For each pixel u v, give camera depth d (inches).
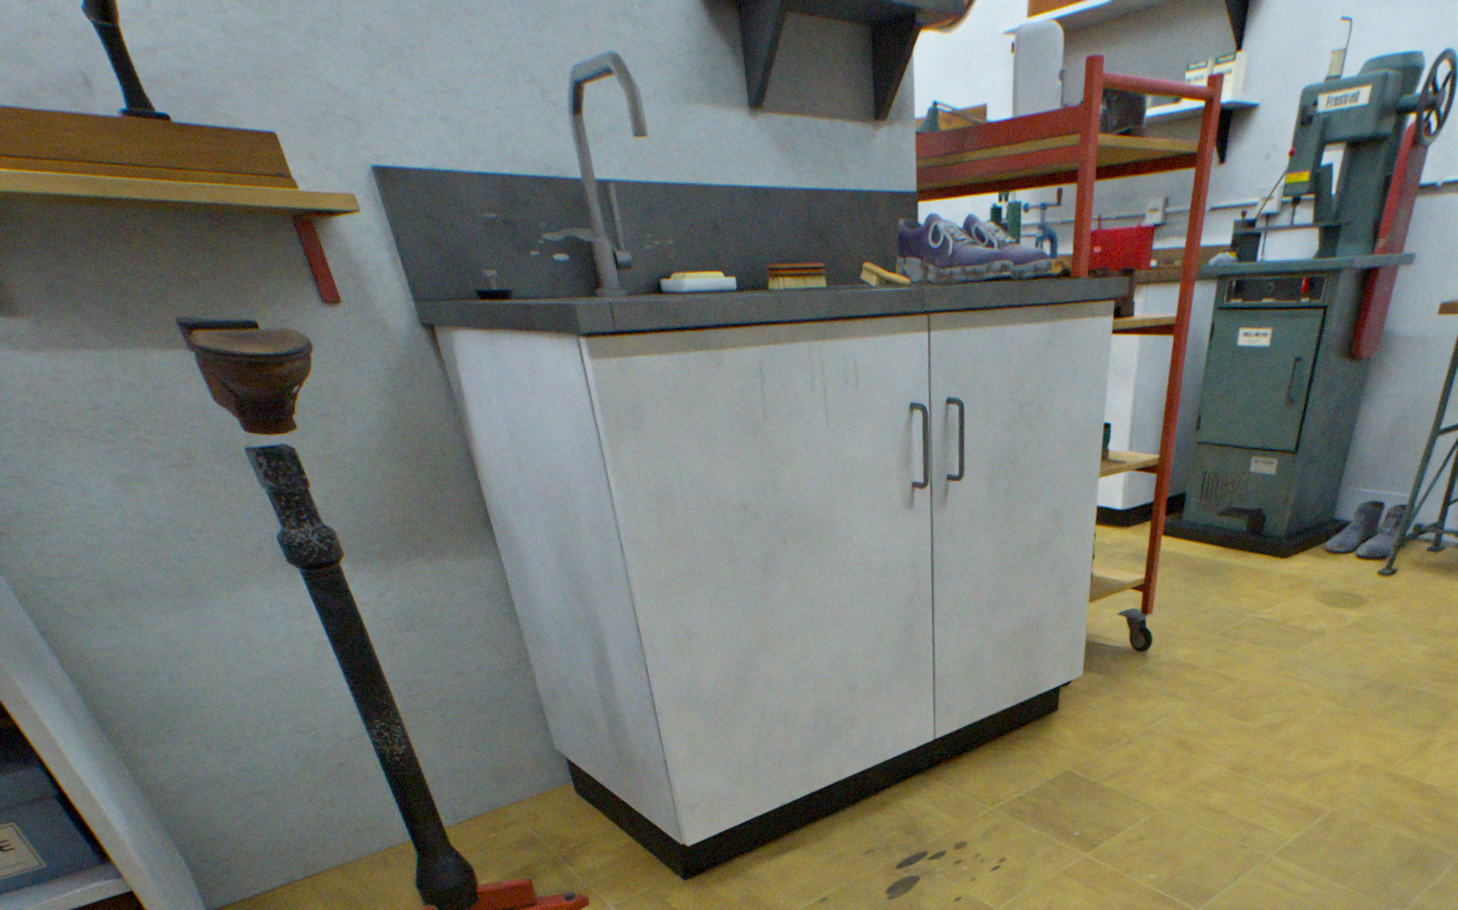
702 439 48.26
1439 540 125.92
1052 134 66.96
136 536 51.56
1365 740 77.99
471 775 69.86
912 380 55.88
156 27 45.24
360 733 63.28
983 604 68.67
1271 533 129.05
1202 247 137.59
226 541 54.19
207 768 58.12
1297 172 112.04
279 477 42.92
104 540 50.79
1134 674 92.10
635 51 58.34
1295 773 73.36
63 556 50.02
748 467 50.75
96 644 52.28
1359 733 79.17
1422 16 110.97
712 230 64.82
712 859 63.77
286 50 48.29
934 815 69.40
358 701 49.38
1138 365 129.96
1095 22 138.06
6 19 42.35
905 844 66.01
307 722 60.81
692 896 61.27
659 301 43.24
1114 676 91.79
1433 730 79.24
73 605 51.03
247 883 62.36
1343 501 137.65
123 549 51.43
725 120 63.39
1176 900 59.23
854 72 68.13
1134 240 122.40
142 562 52.15
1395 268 115.33
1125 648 98.47
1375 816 67.33
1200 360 138.97
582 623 56.98
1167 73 133.61
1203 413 128.97
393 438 57.63
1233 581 118.19
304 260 51.66
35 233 45.18
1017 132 68.94
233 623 55.98
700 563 51.17
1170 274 125.99
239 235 49.63
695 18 59.89
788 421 51.27
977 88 156.75
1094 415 68.46
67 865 38.01
